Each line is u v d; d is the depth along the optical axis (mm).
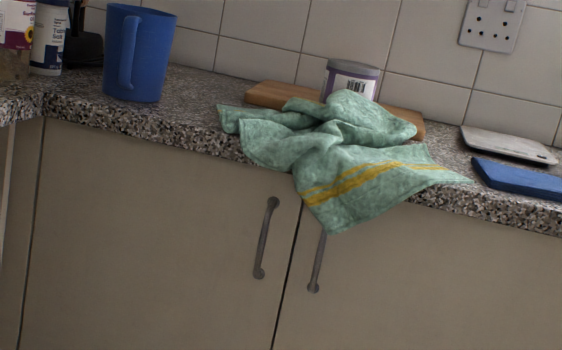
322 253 1093
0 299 1270
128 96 1187
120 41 1160
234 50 1669
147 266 1202
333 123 1137
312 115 1157
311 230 1133
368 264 1129
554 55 1544
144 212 1179
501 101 1586
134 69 1173
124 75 1129
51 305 1255
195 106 1255
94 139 1164
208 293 1193
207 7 1657
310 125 1198
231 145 1094
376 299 1141
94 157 1172
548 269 1079
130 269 1210
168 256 1191
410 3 1572
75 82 1251
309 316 1170
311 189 1065
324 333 1172
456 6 1556
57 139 1177
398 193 1039
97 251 1213
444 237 1096
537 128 1586
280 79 1665
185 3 1664
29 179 1204
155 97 1216
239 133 1068
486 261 1093
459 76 1590
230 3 1645
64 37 1266
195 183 1151
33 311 1264
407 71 1608
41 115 1171
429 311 1129
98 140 1164
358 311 1151
